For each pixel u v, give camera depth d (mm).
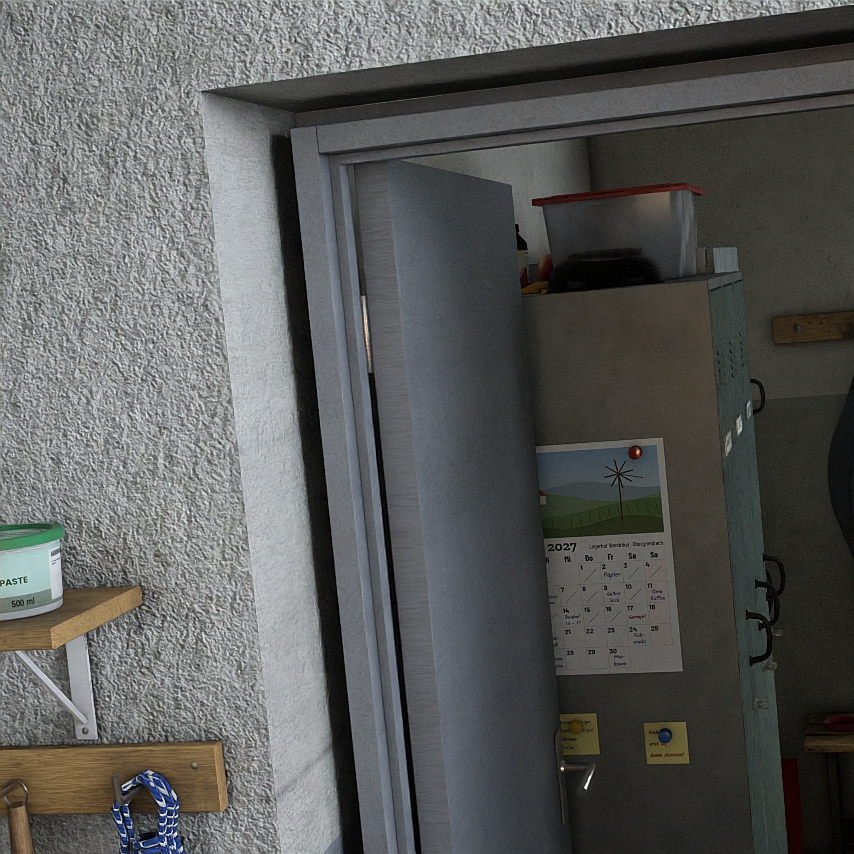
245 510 1689
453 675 2047
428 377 2038
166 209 1674
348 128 1803
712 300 2962
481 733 2185
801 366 4959
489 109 1762
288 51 1624
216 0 1637
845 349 4923
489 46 1575
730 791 2981
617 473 2971
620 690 3012
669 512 2957
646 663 2994
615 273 3026
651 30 1536
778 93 1687
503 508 2464
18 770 1757
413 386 1956
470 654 2155
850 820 5000
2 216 1722
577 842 3062
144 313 1692
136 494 1716
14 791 1761
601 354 2958
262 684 1704
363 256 1927
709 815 2995
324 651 1895
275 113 1866
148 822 1752
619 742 3022
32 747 1761
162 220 1676
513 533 2530
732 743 2971
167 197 1672
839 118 4859
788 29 1618
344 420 1838
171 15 1651
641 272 3026
